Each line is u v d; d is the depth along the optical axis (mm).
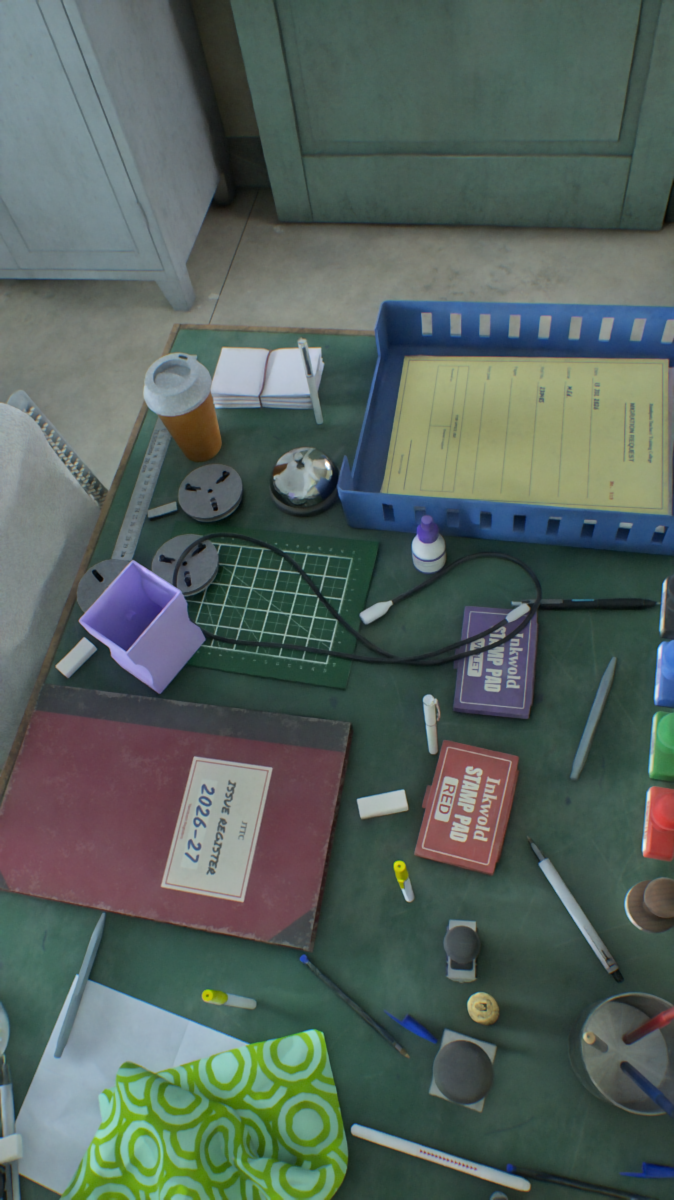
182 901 764
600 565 856
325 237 2241
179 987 754
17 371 2233
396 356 1016
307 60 1869
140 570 827
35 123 1782
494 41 1738
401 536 912
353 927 749
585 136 1872
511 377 955
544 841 751
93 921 793
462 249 2133
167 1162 652
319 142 2051
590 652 819
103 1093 724
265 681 867
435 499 840
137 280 2302
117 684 897
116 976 767
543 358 959
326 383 1022
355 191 2140
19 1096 737
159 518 980
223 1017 736
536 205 2051
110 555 970
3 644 933
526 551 877
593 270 2027
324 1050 709
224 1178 664
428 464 925
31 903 811
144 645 795
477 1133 665
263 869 763
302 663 865
